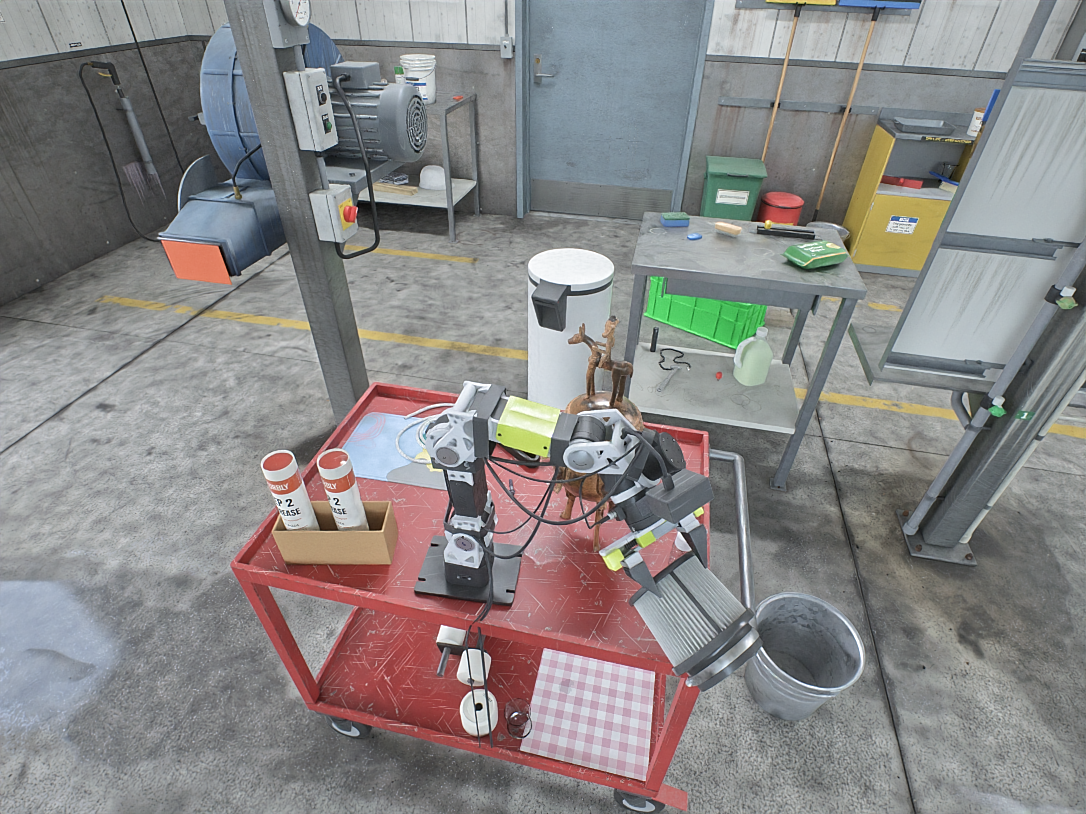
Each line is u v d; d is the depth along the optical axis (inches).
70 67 138.37
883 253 148.97
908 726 60.84
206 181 72.75
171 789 55.00
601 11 149.51
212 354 116.68
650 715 53.97
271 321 127.72
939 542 79.41
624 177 174.18
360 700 54.67
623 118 164.19
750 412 85.02
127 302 134.02
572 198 181.60
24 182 132.44
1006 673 65.58
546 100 165.76
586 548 43.31
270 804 54.25
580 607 39.30
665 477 26.75
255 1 55.96
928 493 76.87
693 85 149.39
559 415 31.85
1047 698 63.25
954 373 67.16
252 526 81.31
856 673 55.78
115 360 114.44
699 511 32.51
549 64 159.87
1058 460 95.07
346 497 38.25
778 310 135.68
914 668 66.03
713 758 58.22
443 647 56.92
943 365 67.59
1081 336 58.31
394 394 58.09
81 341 120.00
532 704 54.63
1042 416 64.63
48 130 135.81
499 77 158.93
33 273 137.73
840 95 143.79
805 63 141.30
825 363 74.44
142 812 53.38
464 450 31.78
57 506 83.51
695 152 159.62
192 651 66.31
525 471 49.79
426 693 55.34
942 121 136.13
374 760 57.57
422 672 56.99
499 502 46.87
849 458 94.74
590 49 155.42
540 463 31.25
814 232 81.52
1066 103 50.12
